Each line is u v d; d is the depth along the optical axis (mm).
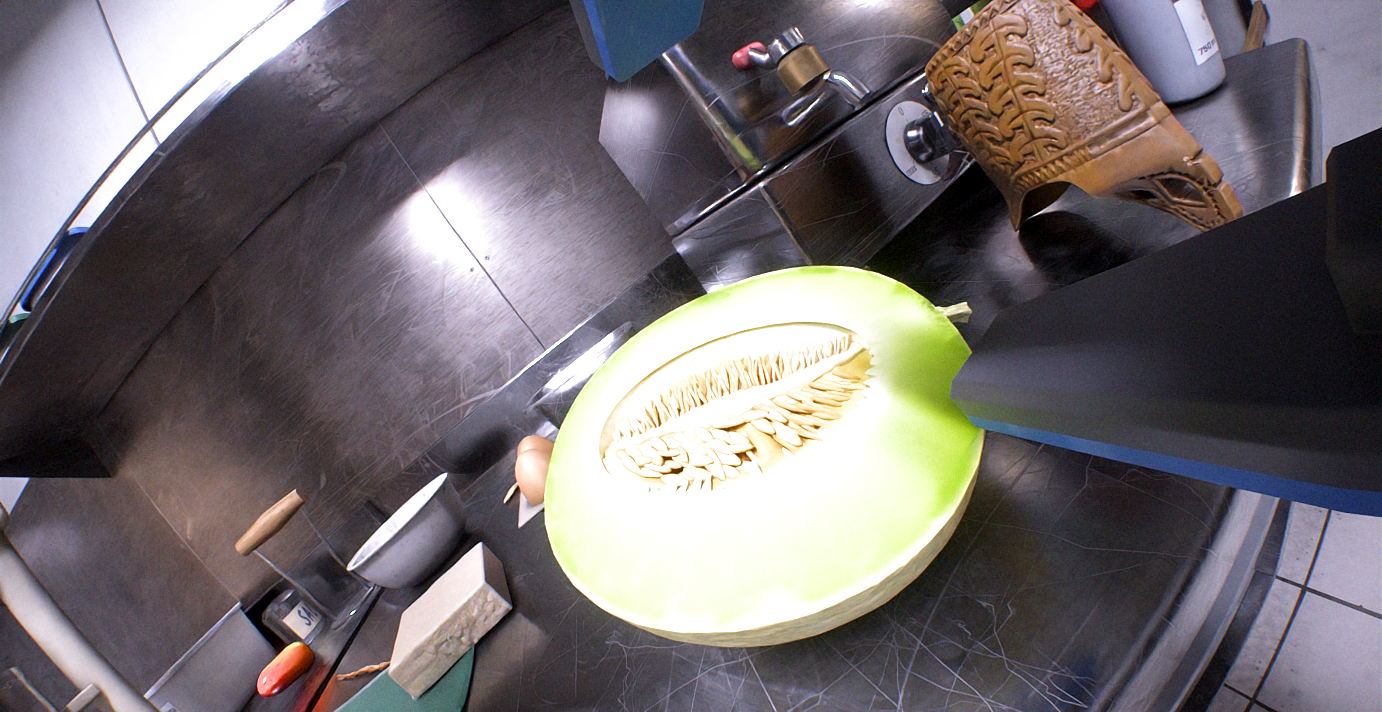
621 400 166
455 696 185
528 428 625
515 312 629
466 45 540
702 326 182
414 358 594
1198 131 161
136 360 450
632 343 198
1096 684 58
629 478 130
